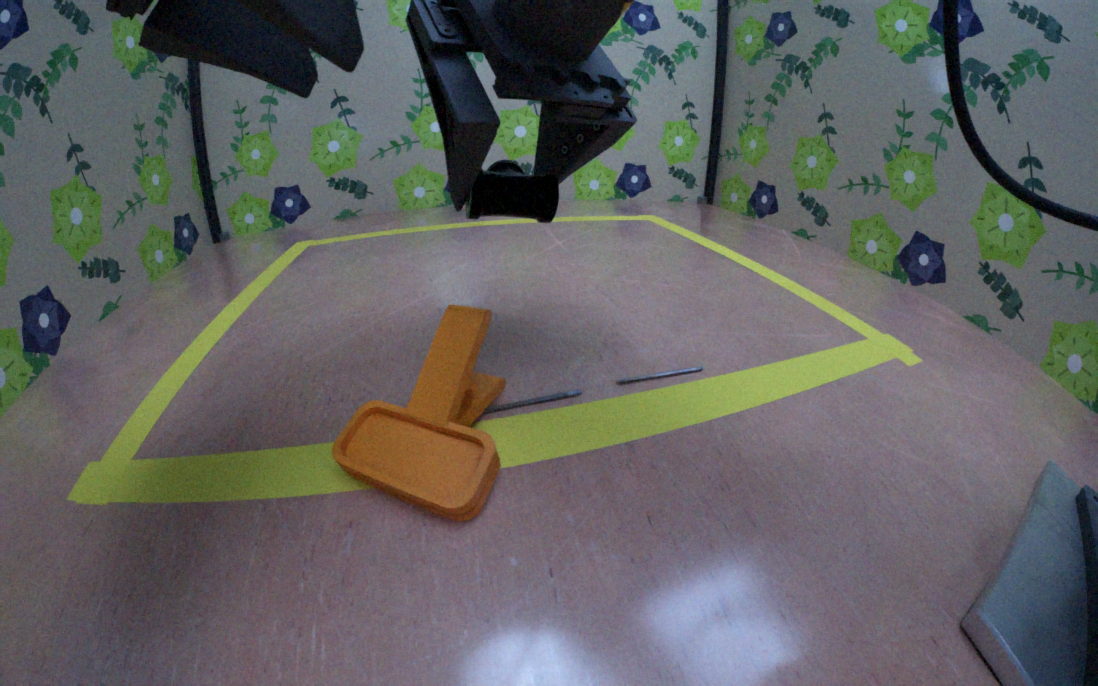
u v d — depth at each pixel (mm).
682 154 834
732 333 284
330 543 127
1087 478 88
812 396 211
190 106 474
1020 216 230
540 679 90
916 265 417
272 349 254
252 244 576
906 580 98
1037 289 223
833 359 250
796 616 99
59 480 108
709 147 837
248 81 512
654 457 174
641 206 788
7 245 134
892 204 437
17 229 146
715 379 229
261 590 103
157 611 79
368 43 555
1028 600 53
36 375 187
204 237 594
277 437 175
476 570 124
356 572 118
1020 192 64
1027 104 164
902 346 270
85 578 73
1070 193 145
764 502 146
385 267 414
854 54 406
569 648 99
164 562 98
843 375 231
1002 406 181
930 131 332
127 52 257
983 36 180
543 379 229
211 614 88
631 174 832
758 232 638
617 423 195
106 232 313
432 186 739
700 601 111
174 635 75
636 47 679
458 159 170
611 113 189
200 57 81
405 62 596
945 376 225
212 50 80
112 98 262
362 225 632
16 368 155
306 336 272
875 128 426
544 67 146
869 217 487
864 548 116
